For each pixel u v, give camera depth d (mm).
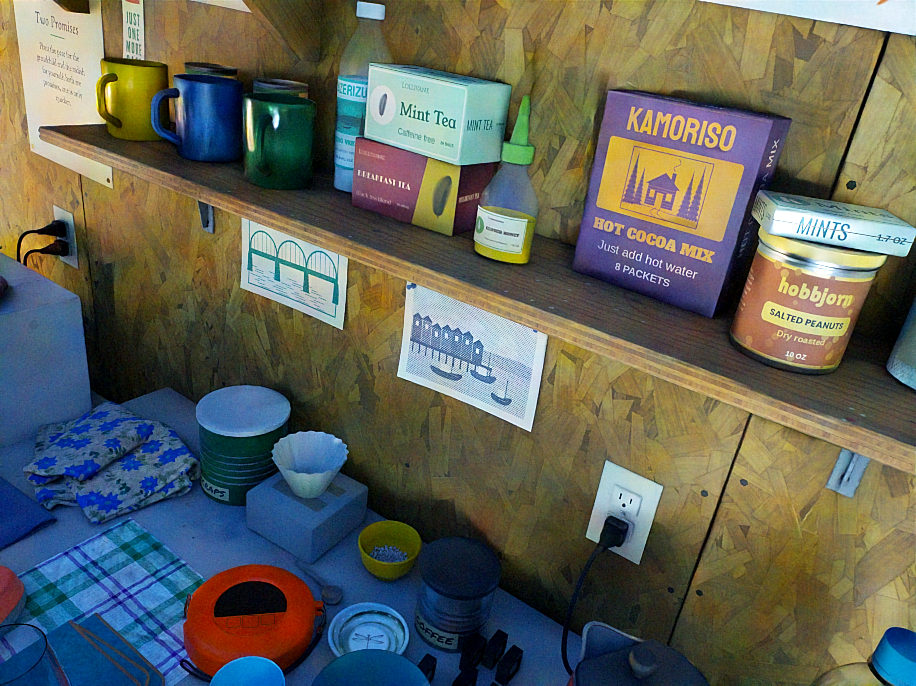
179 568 906
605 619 871
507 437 877
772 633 744
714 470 729
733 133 542
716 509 753
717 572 761
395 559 947
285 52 906
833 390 494
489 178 740
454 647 838
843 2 548
